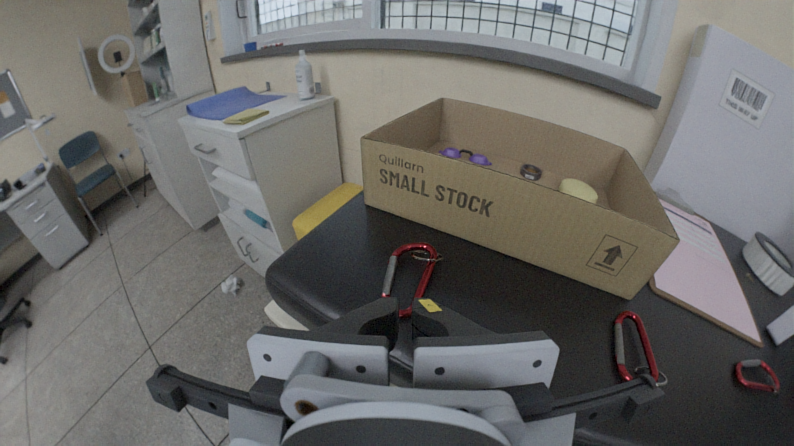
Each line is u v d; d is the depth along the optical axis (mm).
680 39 276
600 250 194
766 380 92
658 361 149
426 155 230
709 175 322
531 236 224
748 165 249
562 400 61
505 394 50
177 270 1239
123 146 1724
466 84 614
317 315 202
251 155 635
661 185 405
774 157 198
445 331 100
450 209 252
